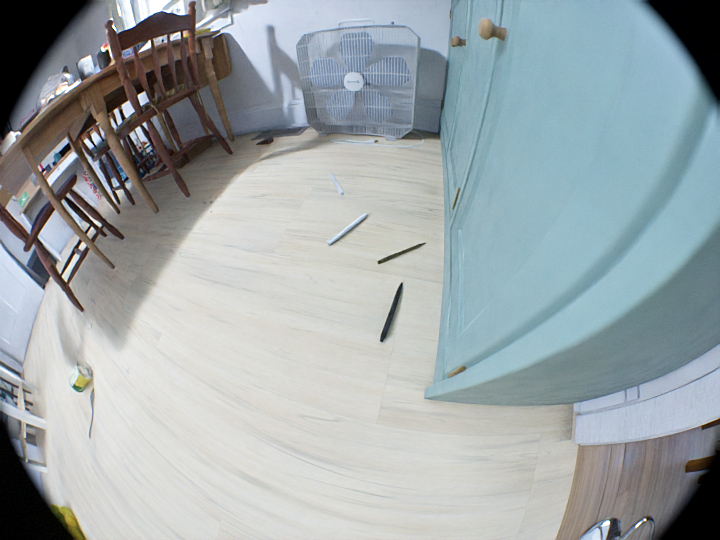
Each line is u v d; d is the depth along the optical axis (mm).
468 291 265
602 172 52
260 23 539
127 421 264
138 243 621
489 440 293
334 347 408
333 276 496
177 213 694
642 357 64
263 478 263
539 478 225
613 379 113
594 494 143
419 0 417
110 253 614
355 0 456
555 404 301
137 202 847
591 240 64
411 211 610
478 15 175
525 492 215
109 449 191
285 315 446
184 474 233
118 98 457
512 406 322
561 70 62
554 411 298
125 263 563
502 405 326
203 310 452
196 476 238
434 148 851
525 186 138
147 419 284
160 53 331
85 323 402
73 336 358
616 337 54
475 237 267
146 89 338
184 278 507
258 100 961
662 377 104
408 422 328
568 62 52
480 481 250
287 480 266
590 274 66
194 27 324
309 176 734
